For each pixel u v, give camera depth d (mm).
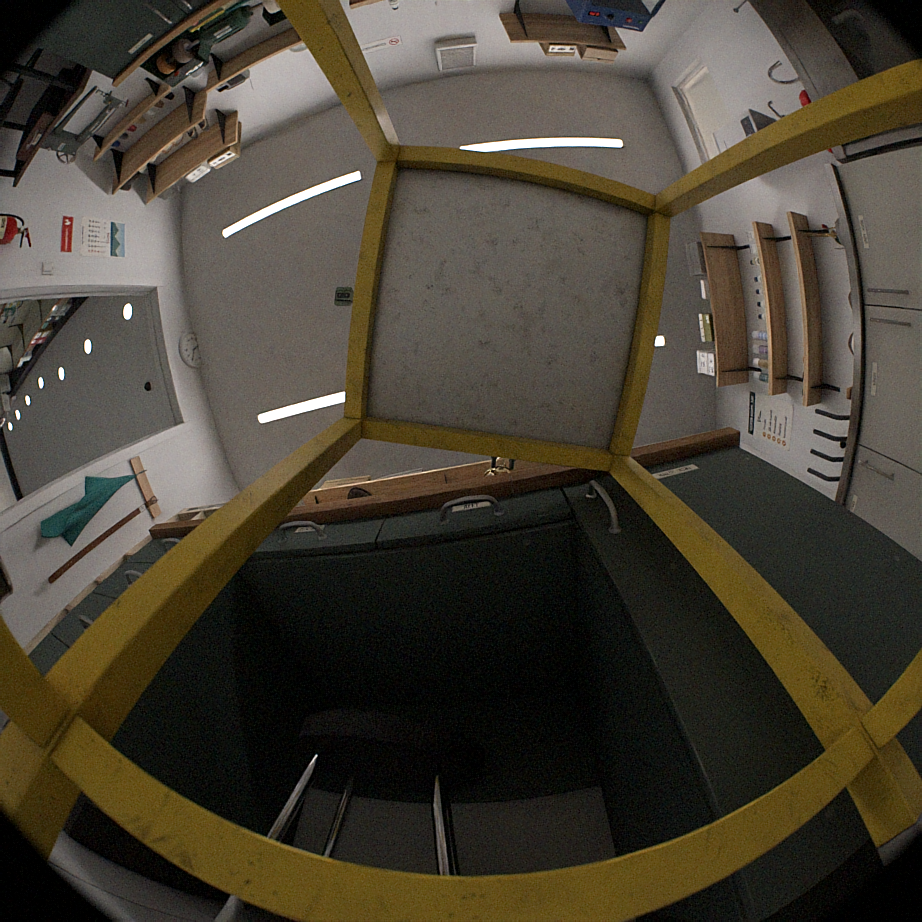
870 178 269
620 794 334
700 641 271
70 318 1862
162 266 1626
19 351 1461
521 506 653
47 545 685
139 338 2022
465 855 363
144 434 2303
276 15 444
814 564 282
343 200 1805
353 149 1678
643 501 489
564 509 608
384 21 824
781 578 294
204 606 187
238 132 1286
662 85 1290
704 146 1361
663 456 689
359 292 533
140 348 2051
